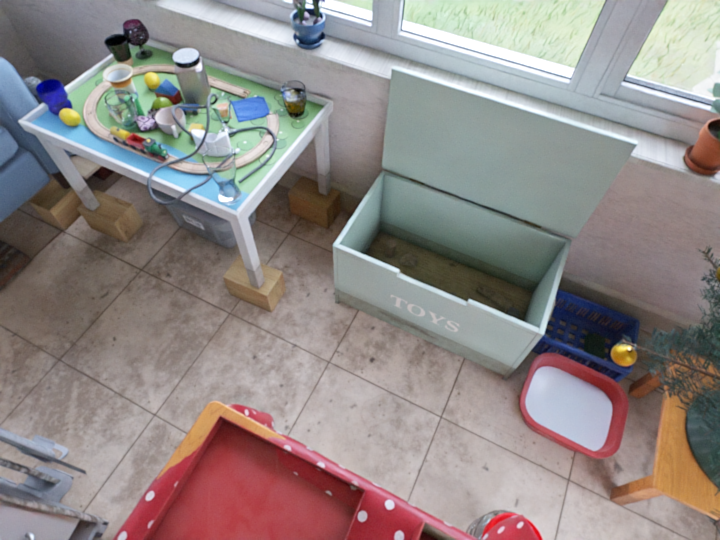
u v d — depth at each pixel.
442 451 1.602
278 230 2.120
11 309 1.875
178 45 1.892
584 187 1.448
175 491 0.822
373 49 1.624
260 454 0.877
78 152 1.571
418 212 1.853
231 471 0.860
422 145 1.617
